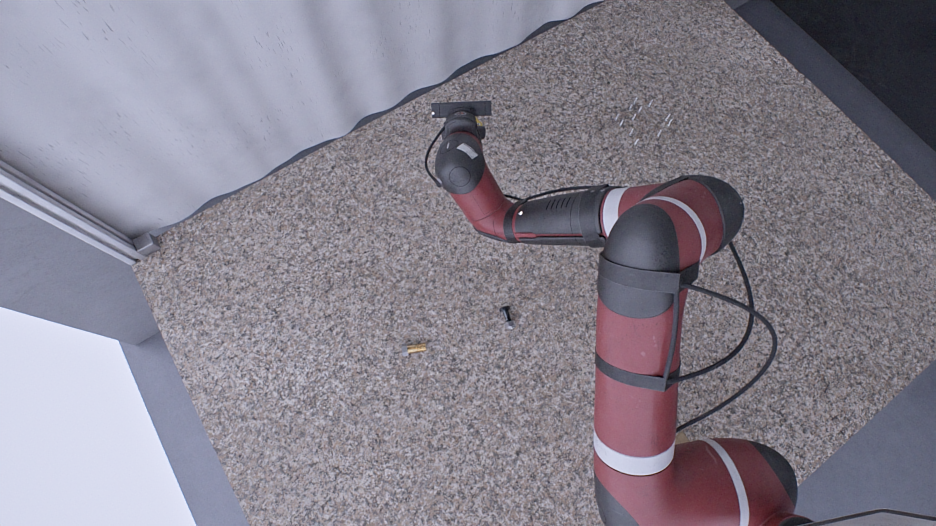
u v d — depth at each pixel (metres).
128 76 0.827
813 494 1.655
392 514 0.984
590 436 1.043
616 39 1.419
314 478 1.004
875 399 1.079
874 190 1.264
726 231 0.583
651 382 0.558
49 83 0.763
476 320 1.125
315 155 1.266
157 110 0.915
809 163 1.288
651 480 0.618
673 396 0.581
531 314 1.132
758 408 1.069
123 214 1.089
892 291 1.168
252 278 1.149
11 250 1.121
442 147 0.882
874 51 2.150
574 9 1.422
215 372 1.073
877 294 1.165
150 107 0.902
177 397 1.727
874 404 1.075
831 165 1.287
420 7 1.094
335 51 1.062
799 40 2.352
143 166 1.004
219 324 1.110
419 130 1.298
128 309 1.581
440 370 1.085
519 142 1.291
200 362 1.080
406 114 1.315
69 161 0.895
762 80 1.380
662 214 0.524
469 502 0.995
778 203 1.244
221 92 0.971
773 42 2.343
